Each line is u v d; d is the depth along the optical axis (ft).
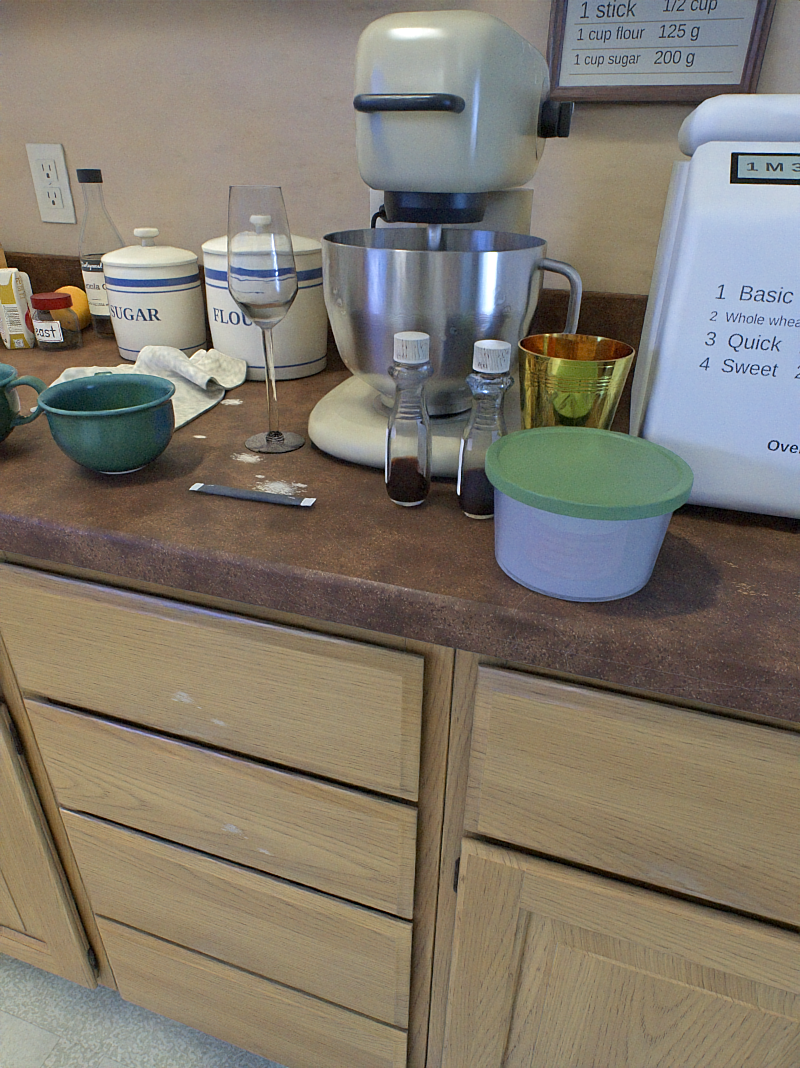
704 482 1.760
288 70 3.007
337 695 1.771
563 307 3.029
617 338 3.017
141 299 2.941
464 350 1.871
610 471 1.462
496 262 1.764
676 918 1.751
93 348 3.303
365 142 1.753
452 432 2.039
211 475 2.028
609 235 2.905
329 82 2.977
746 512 1.867
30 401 2.596
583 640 1.411
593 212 2.885
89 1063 3.288
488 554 1.649
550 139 2.814
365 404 2.255
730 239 1.545
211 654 1.853
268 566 1.600
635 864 1.709
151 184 3.446
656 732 1.506
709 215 1.544
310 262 2.729
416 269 1.744
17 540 1.831
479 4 2.683
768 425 1.665
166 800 2.250
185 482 1.982
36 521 1.781
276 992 2.640
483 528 1.764
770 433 1.670
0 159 3.649
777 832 1.526
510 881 1.890
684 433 1.729
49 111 3.441
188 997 2.885
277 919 2.371
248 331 2.750
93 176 3.160
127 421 1.870
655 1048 2.032
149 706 2.047
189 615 1.830
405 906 2.121
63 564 1.981
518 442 1.608
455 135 1.670
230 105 3.152
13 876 2.940
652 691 1.424
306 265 2.716
